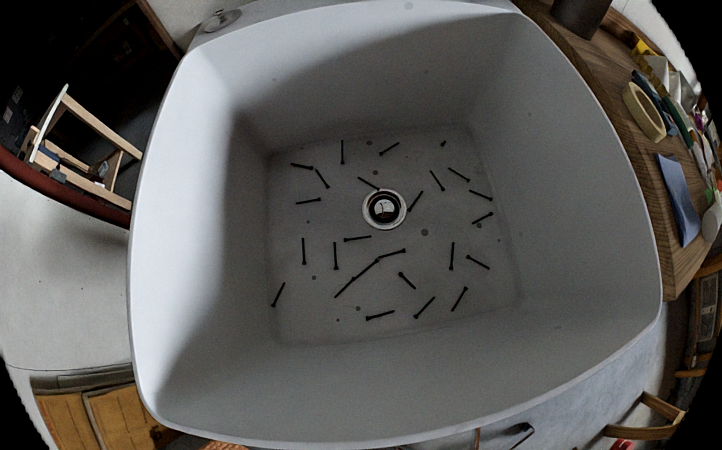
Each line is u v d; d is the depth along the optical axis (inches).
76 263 27.50
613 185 7.57
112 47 58.69
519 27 10.12
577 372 5.03
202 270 11.17
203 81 11.96
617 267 7.73
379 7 10.08
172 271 9.04
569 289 11.43
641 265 6.16
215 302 11.70
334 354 14.17
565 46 8.96
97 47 43.28
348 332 17.27
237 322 13.29
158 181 8.71
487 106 17.27
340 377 10.13
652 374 25.41
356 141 21.17
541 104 11.33
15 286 10.30
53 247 21.77
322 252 18.90
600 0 4.85
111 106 63.99
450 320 16.92
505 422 30.95
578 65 8.71
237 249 14.95
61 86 44.57
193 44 10.15
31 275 15.20
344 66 14.03
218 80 12.82
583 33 8.40
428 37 12.14
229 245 14.10
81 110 27.57
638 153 6.61
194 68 10.87
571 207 10.86
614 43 9.20
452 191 19.38
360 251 18.71
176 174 9.96
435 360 10.37
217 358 10.62
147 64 68.13
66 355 19.35
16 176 11.12
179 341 8.44
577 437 26.68
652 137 6.36
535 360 7.17
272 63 12.82
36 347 12.16
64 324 21.30
